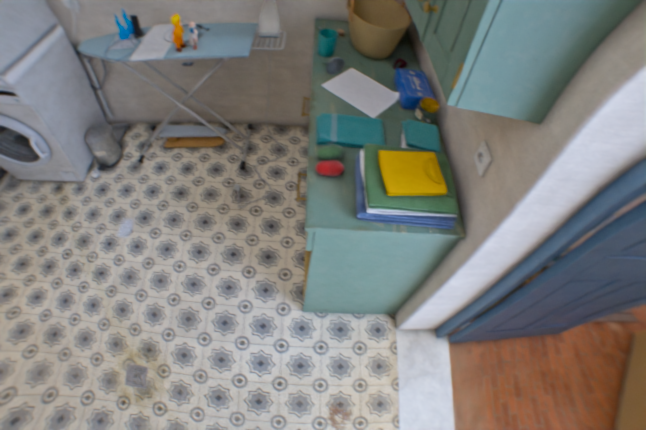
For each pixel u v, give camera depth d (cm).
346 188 120.7
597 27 53.0
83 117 207.9
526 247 105.4
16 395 146.6
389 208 108.0
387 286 155.6
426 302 148.5
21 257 184.2
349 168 125.4
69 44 181.1
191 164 233.7
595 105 56.7
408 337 184.4
